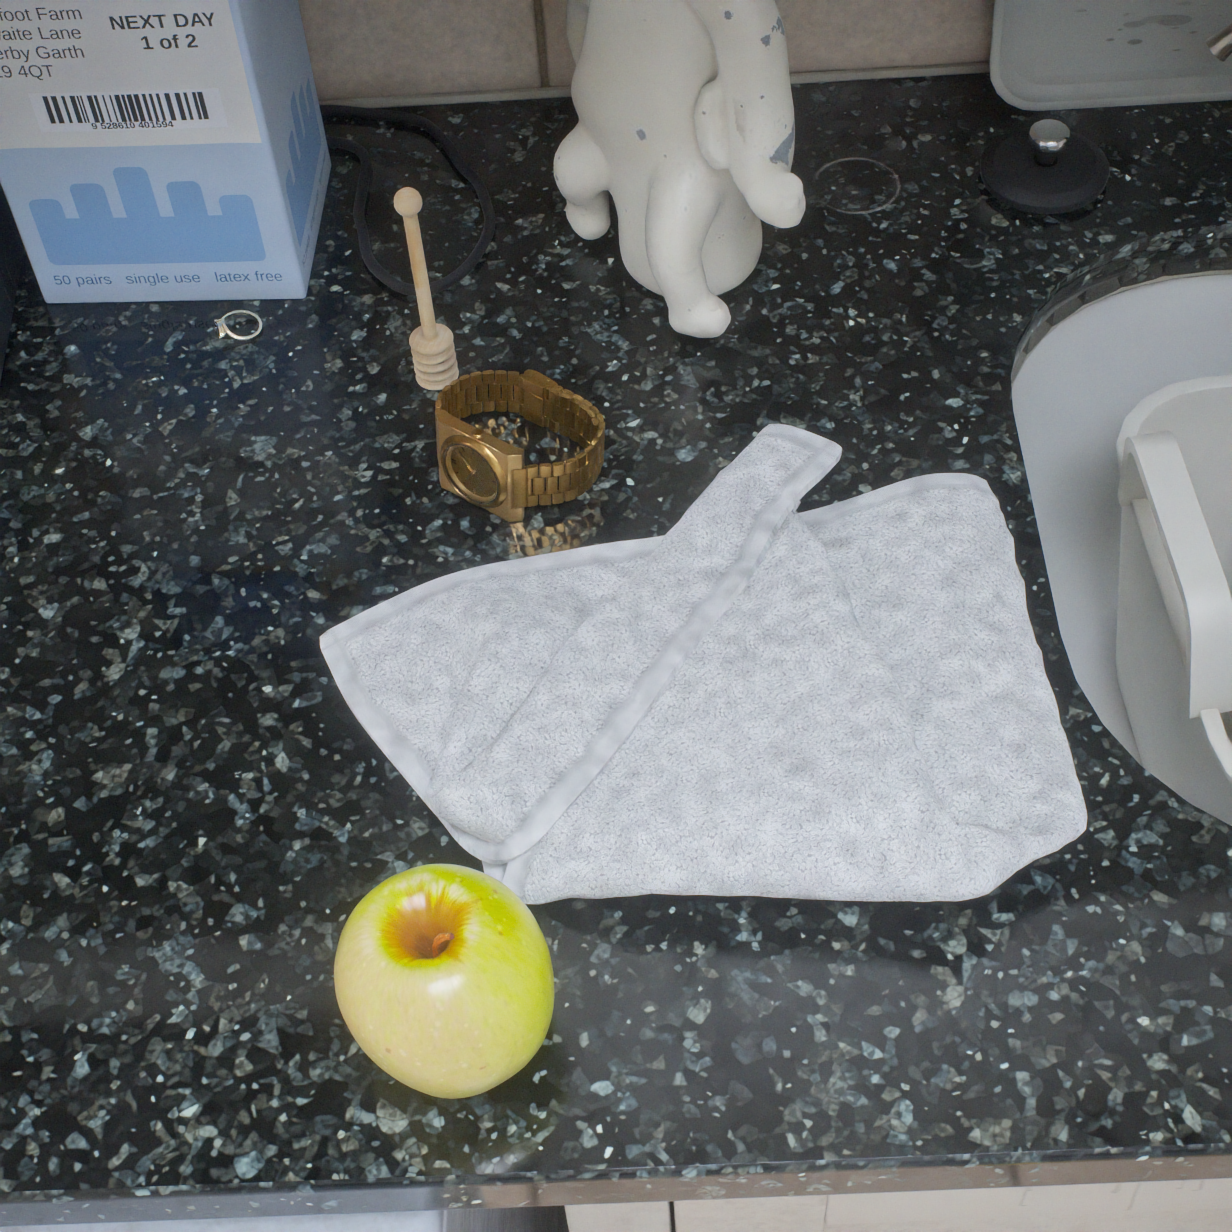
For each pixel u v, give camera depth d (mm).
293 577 831
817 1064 676
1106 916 706
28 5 816
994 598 779
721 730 735
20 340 936
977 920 708
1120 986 688
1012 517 830
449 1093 647
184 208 901
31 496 870
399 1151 664
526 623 777
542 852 708
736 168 840
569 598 805
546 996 650
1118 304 976
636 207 896
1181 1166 659
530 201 980
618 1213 773
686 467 859
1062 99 1000
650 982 700
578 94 871
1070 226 945
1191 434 958
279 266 926
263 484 866
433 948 645
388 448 876
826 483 848
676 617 774
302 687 793
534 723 735
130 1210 672
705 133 837
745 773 715
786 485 815
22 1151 672
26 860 748
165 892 735
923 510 805
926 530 797
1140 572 917
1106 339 991
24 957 721
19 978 715
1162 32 981
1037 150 948
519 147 1008
